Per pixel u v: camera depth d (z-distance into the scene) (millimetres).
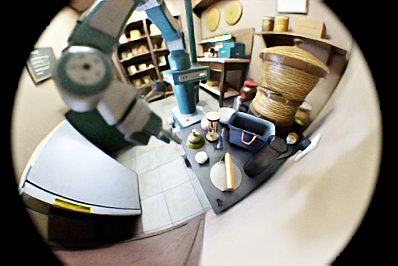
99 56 55
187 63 470
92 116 685
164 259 82
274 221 66
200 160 379
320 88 492
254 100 477
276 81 286
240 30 931
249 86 1132
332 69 288
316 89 538
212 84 1886
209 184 340
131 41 1120
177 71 467
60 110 438
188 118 752
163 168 941
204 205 671
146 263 71
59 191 140
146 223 575
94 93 63
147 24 1124
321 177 57
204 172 377
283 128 388
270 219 75
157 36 1321
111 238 428
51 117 329
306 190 66
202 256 68
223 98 1534
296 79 218
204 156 384
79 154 322
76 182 245
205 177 361
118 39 71
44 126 252
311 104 655
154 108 1946
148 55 1650
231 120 398
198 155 390
